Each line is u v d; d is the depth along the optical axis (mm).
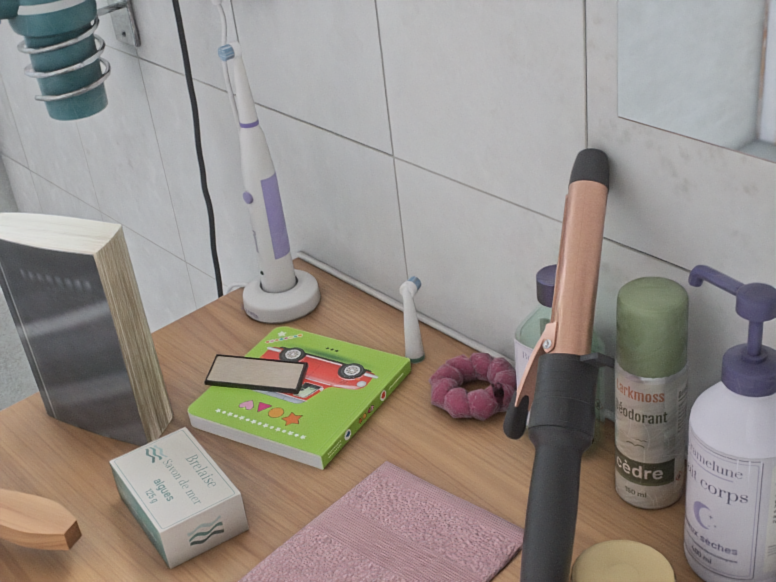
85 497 835
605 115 725
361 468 829
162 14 1108
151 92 1199
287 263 999
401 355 943
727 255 698
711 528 673
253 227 980
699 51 464
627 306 688
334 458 842
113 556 780
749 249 683
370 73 894
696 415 658
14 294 850
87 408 884
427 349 946
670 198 713
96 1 1205
